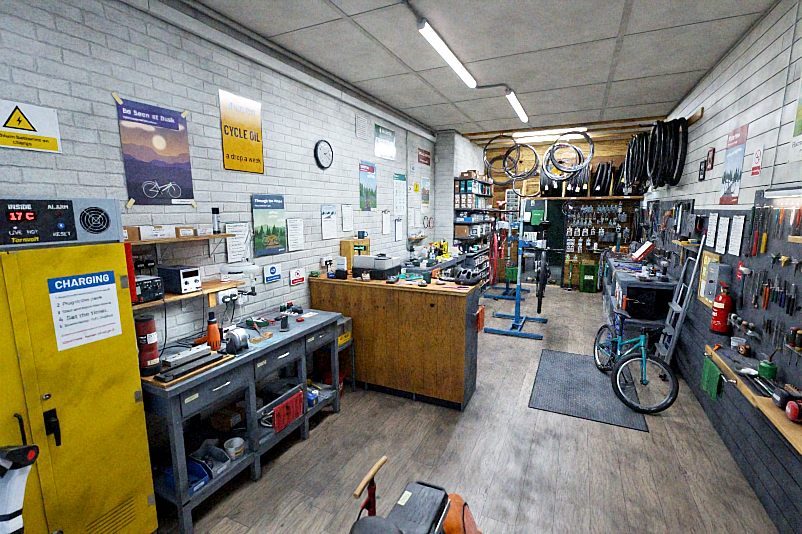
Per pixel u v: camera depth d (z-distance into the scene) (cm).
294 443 284.4
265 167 314.5
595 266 768.7
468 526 168.0
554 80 403.6
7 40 170.6
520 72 379.3
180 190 248.5
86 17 196.8
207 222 268.8
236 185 289.2
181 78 244.6
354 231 447.0
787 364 203.9
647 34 297.4
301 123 351.2
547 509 220.9
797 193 198.4
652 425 305.6
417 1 247.5
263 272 320.4
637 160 497.1
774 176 235.9
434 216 689.8
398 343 342.4
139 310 230.4
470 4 252.4
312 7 255.2
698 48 324.1
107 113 208.2
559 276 972.8
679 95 459.8
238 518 215.6
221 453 228.7
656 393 324.5
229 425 263.9
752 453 238.7
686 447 277.4
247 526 210.1
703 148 379.0
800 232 200.7
